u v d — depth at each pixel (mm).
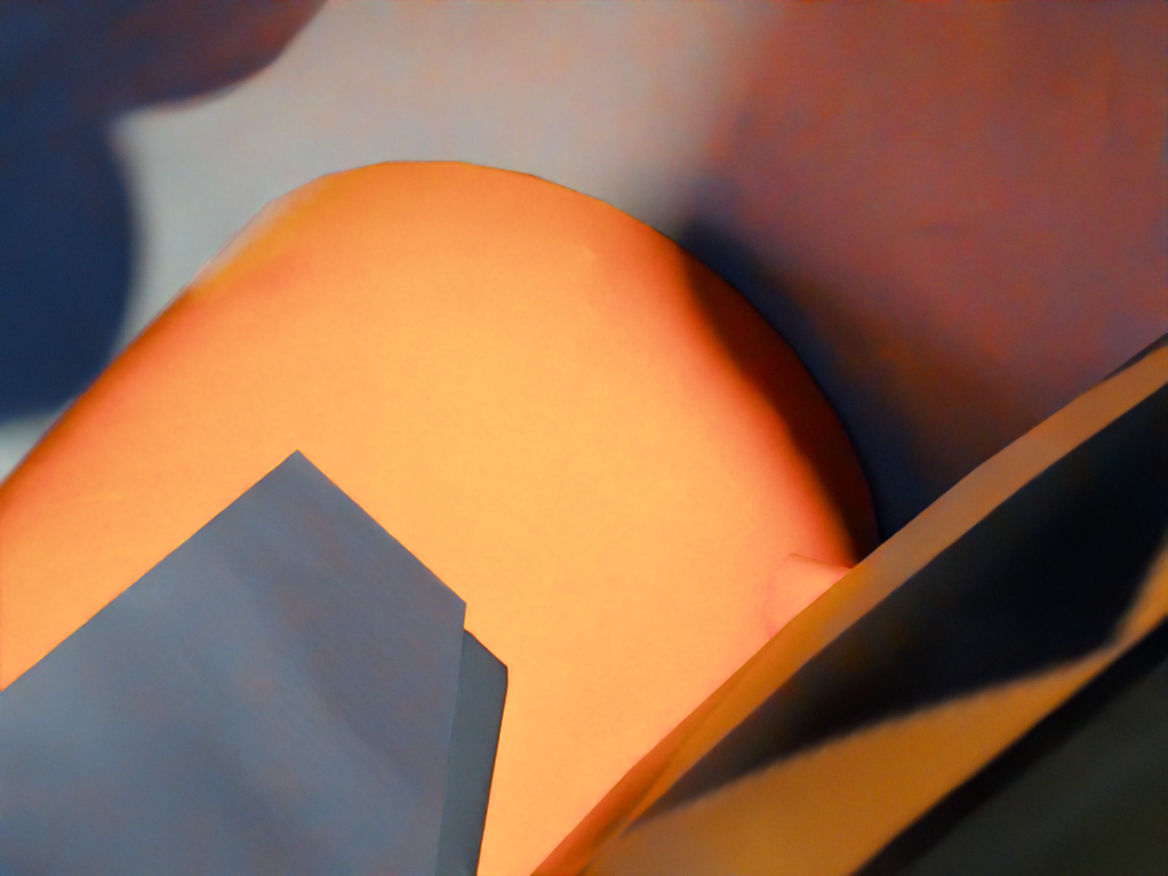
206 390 236
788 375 256
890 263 252
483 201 255
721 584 240
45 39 277
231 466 226
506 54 255
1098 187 238
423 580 67
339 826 50
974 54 235
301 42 264
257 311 245
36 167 288
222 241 284
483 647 68
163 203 284
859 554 262
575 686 223
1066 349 250
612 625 228
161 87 274
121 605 50
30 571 220
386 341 239
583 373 241
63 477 232
